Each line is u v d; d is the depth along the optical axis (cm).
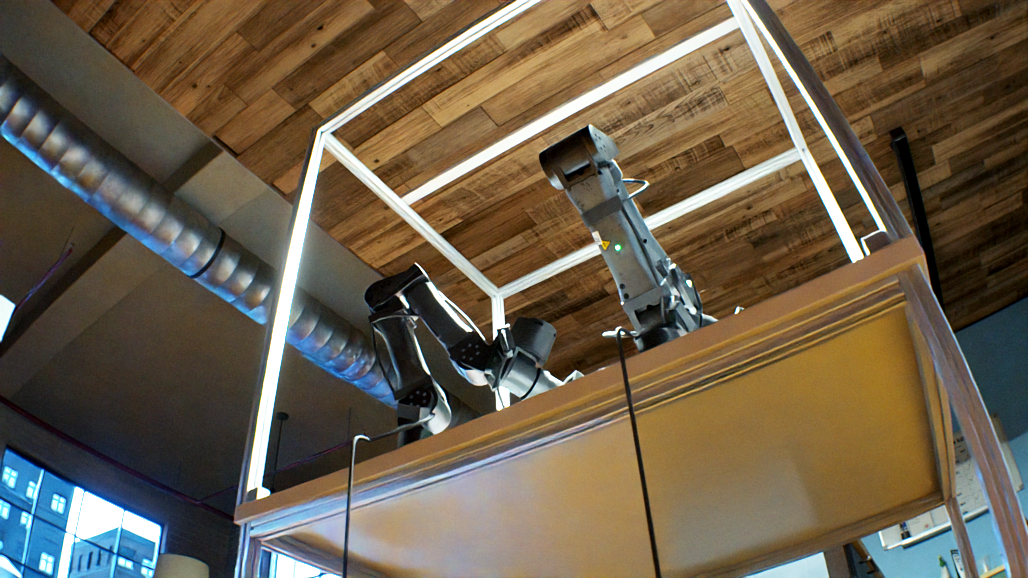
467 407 492.0
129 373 513.9
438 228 318.0
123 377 517.8
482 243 327.0
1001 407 363.6
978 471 58.0
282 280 151.6
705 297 365.8
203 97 255.4
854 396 94.4
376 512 113.2
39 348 443.0
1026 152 293.7
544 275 238.5
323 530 118.8
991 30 241.8
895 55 254.8
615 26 245.8
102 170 298.6
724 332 82.4
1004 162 299.2
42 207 378.4
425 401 113.4
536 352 115.2
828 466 112.0
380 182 205.4
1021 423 349.7
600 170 99.3
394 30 242.2
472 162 203.4
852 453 109.1
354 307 467.3
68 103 326.1
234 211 361.8
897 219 76.2
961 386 63.4
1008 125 280.9
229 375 520.4
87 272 388.2
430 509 113.0
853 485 120.1
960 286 373.2
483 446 95.4
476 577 141.2
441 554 129.6
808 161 198.8
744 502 120.1
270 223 405.3
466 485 106.5
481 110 270.9
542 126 195.0
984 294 380.9
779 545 141.5
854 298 75.6
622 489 111.1
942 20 240.6
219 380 525.0
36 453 565.7
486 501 111.5
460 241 324.5
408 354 122.3
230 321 471.5
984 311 394.6
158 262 386.5
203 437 591.8
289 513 110.5
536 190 303.8
